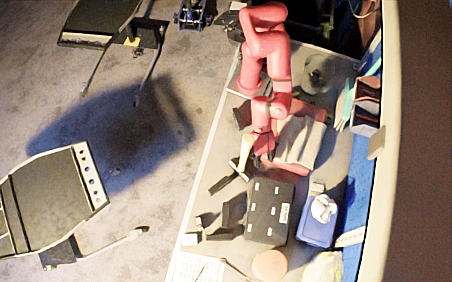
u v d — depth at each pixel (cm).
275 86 123.2
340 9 286.8
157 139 249.0
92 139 248.0
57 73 262.9
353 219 129.5
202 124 252.7
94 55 267.5
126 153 245.8
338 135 156.8
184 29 269.4
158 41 271.5
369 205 28.0
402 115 25.0
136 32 257.6
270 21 103.3
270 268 124.1
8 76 262.8
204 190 148.5
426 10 28.6
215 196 148.0
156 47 258.3
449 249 22.4
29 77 262.1
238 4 262.0
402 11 28.2
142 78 261.8
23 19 281.4
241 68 162.7
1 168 240.8
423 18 28.2
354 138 154.1
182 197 238.9
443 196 23.4
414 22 27.9
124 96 257.4
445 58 26.9
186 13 269.5
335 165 153.0
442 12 28.9
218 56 268.4
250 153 134.1
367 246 25.2
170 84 260.7
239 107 158.7
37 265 223.6
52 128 249.8
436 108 25.3
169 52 268.6
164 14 279.7
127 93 258.1
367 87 113.7
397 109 25.4
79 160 167.6
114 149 246.3
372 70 122.2
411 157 24.1
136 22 265.8
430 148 24.3
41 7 285.1
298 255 142.8
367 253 24.8
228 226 145.0
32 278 221.1
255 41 100.7
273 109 118.2
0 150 244.5
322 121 151.7
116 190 238.8
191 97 258.1
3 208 158.8
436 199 23.3
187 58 267.3
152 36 257.3
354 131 108.2
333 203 128.8
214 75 263.6
